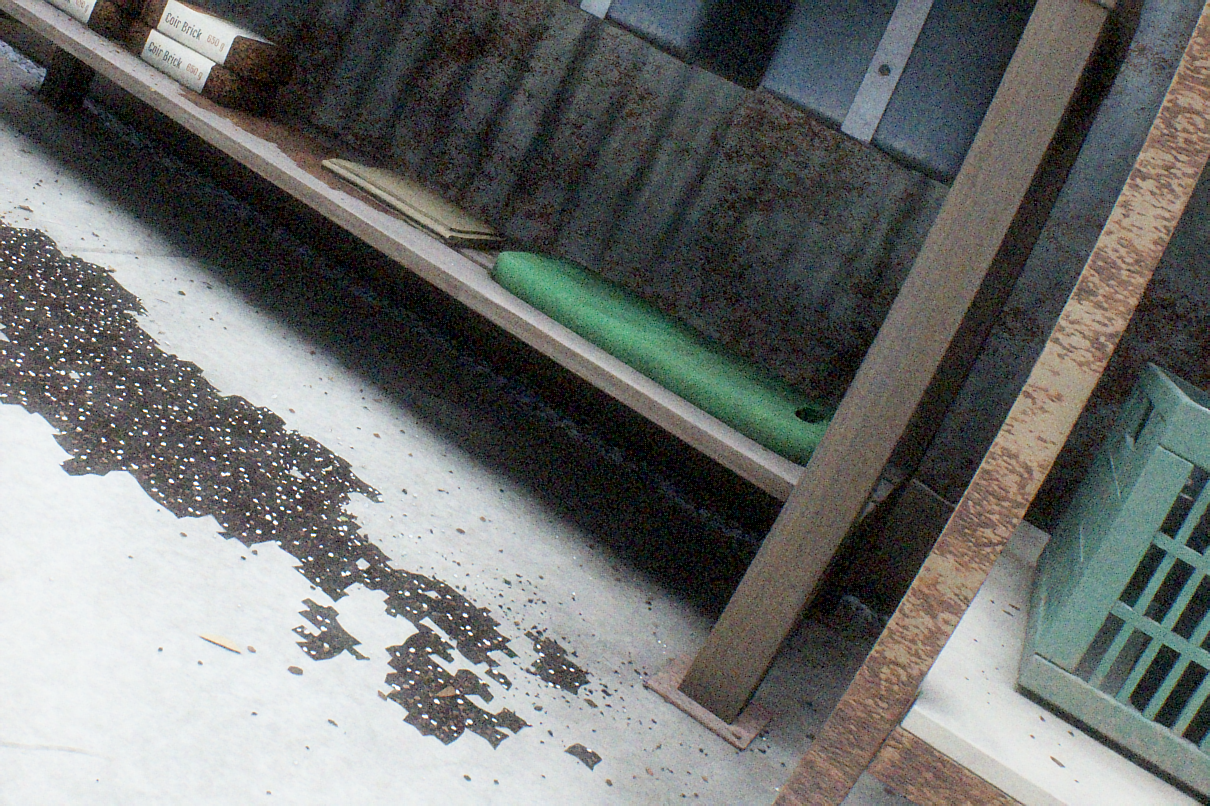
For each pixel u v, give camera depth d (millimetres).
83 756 627
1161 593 1250
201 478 1005
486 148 1786
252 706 739
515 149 1773
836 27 1057
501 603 1022
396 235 1292
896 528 1417
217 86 1551
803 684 1102
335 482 1114
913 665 644
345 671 822
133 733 665
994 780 608
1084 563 732
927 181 1457
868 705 654
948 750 625
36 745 619
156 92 1473
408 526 1094
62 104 2032
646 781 834
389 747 756
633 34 1250
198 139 2074
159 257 1519
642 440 1608
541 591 1077
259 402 1221
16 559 779
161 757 655
